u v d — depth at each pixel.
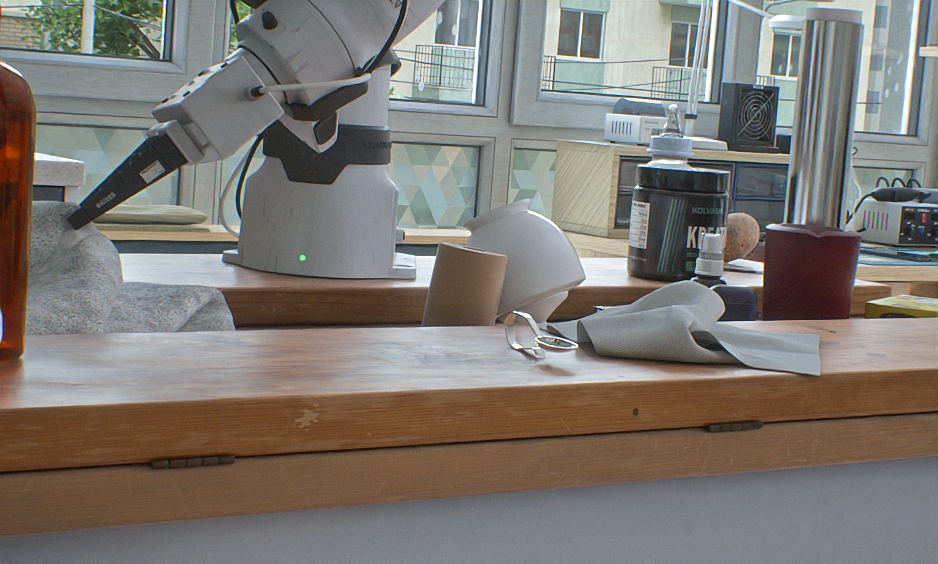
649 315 1.308
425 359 1.196
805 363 1.311
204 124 1.313
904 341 1.498
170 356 1.132
